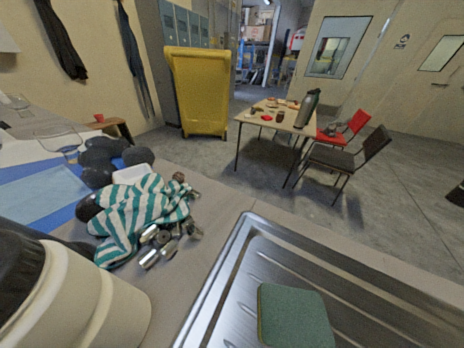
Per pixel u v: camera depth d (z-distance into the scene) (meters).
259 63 12.866
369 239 1.247
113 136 2.246
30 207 0.328
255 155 2.257
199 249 0.279
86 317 0.100
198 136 2.686
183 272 0.248
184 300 0.220
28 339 0.070
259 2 10.337
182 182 0.414
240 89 7.364
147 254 0.245
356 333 0.205
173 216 0.297
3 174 0.408
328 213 1.444
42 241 0.100
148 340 0.187
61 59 1.525
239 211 0.355
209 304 0.216
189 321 0.200
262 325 0.184
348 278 0.257
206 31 2.618
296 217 0.352
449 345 0.201
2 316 0.063
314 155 1.422
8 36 1.174
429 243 1.249
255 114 1.550
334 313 0.220
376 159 2.375
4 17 1.204
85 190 0.377
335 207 1.511
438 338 0.206
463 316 0.221
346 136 3.103
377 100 3.405
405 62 2.918
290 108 1.826
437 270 1.081
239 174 1.858
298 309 0.197
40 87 1.484
